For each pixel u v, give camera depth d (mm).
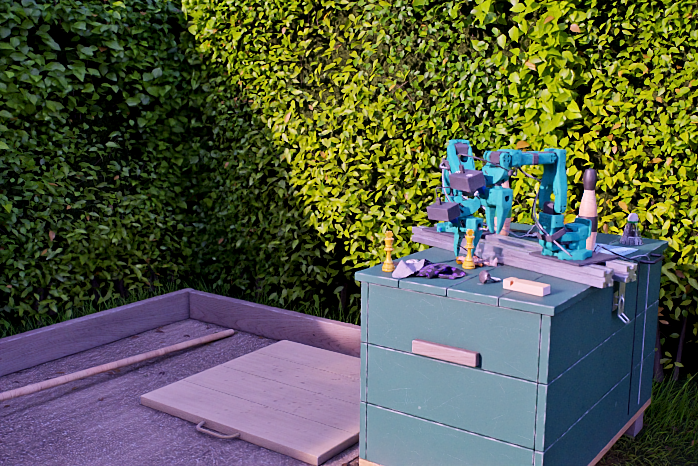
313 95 3421
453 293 1769
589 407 1935
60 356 2952
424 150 3028
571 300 1715
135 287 3759
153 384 2711
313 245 3332
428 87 3092
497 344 1738
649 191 2689
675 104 2518
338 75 3415
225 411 2427
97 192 3550
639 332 2223
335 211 3324
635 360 2222
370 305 1919
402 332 1877
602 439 2052
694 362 2882
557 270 1880
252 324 3244
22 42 3117
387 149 3231
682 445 2298
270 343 3139
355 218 3108
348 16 3390
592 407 1957
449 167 2030
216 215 3781
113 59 3404
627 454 2205
